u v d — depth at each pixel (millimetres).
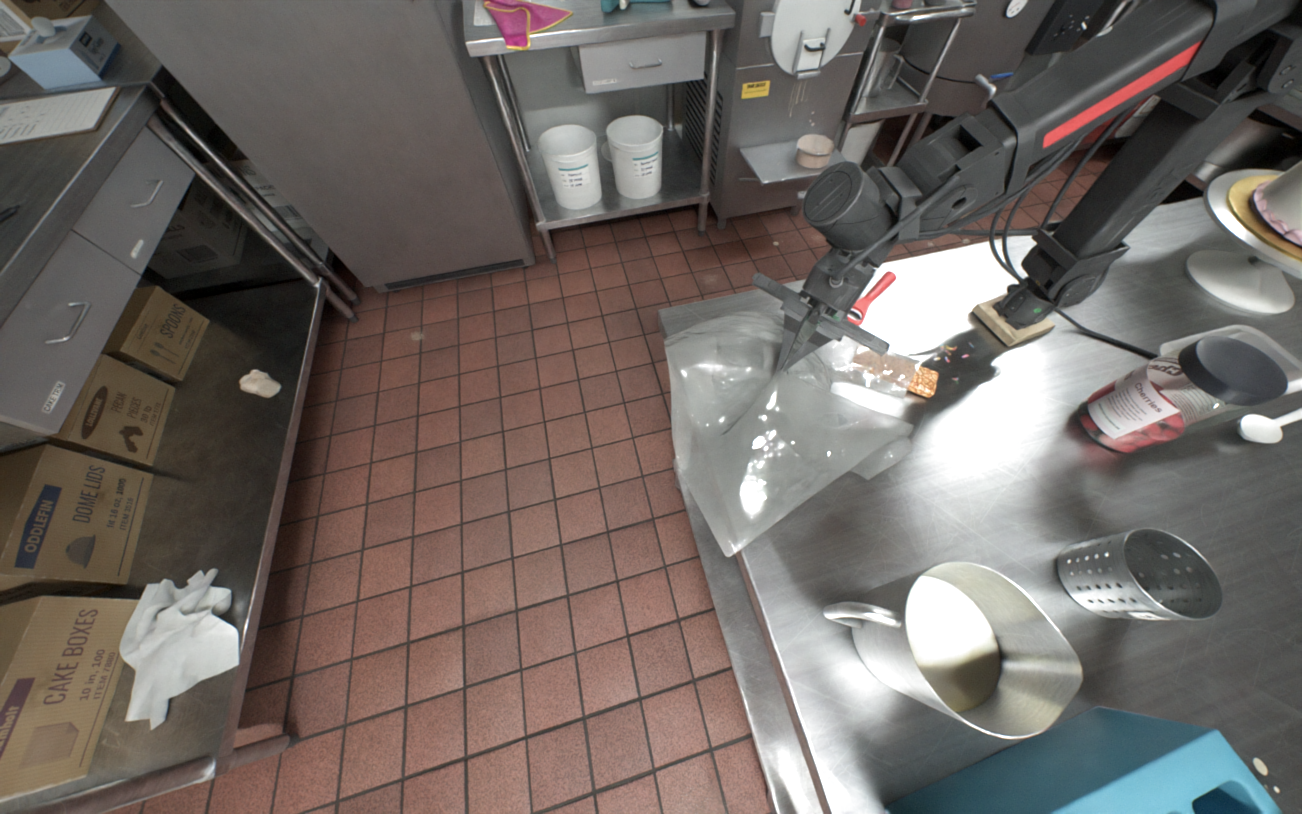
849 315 662
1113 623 447
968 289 700
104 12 1313
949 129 370
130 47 1182
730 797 1033
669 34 1321
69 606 907
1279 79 319
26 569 901
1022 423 571
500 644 1199
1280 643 438
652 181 1833
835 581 468
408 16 1101
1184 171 409
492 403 1610
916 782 381
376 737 1092
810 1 1325
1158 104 389
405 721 1111
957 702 352
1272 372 435
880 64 1748
